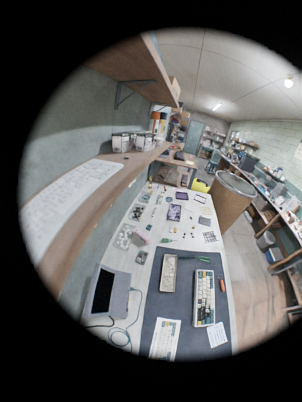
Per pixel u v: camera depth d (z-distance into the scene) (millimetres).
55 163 98
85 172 139
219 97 2050
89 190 112
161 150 398
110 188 139
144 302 227
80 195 97
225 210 1038
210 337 133
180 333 146
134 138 345
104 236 341
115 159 234
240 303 645
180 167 3447
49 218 51
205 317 203
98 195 119
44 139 55
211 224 667
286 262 1032
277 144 1735
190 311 230
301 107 650
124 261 338
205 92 1984
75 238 59
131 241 419
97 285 151
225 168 4145
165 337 124
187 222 633
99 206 101
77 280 139
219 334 141
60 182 93
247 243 1442
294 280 593
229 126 4668
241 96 1526
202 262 431
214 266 421
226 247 1321
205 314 214
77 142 143
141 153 317
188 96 2602
